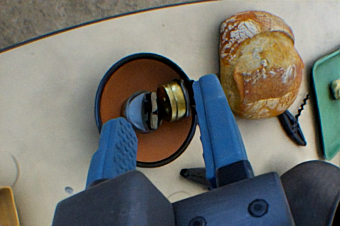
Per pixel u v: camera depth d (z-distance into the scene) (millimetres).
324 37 553
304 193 459
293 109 557
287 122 535
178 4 343
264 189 57
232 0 387
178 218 64
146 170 404
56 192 337
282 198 55
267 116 448
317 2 504
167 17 340
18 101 275
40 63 274
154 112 301
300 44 512
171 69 315
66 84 301
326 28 548
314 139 639
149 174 409
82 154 342
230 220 58
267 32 350
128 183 51
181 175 440
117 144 109
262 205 56
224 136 80
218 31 394
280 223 52
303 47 520
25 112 284
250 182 60
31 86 278
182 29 359
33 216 328
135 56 279
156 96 321
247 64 368
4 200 297
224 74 402
